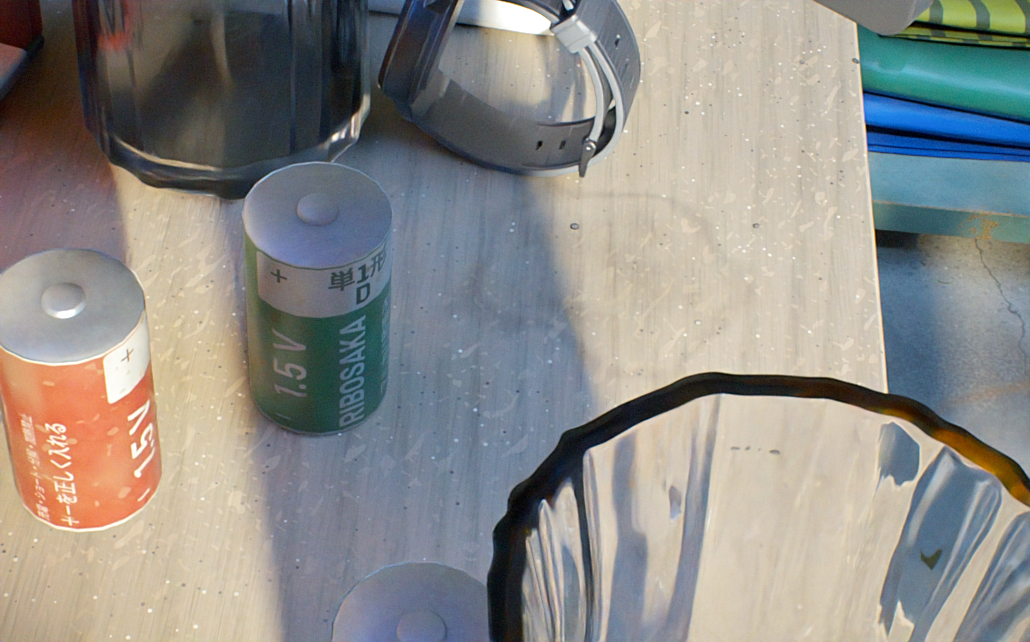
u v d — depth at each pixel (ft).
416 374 1.599
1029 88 5.130
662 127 1.834
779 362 1.638
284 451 1.534
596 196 1.762
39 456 1.404
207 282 1.653
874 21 0.679
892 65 5.122
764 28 1.949
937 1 5.127
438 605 1.209
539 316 1.654
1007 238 5.251
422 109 1.761
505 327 1.643
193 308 1.632
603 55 1.650
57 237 1.677
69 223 1.690
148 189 1.726
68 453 1.395
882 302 5.388
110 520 1.463
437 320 1.642
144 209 1.708
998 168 5.312
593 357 1.626
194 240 1.686
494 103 1.840
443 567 1.229
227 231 1.697
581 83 1.869
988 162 5.326
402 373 1.599
